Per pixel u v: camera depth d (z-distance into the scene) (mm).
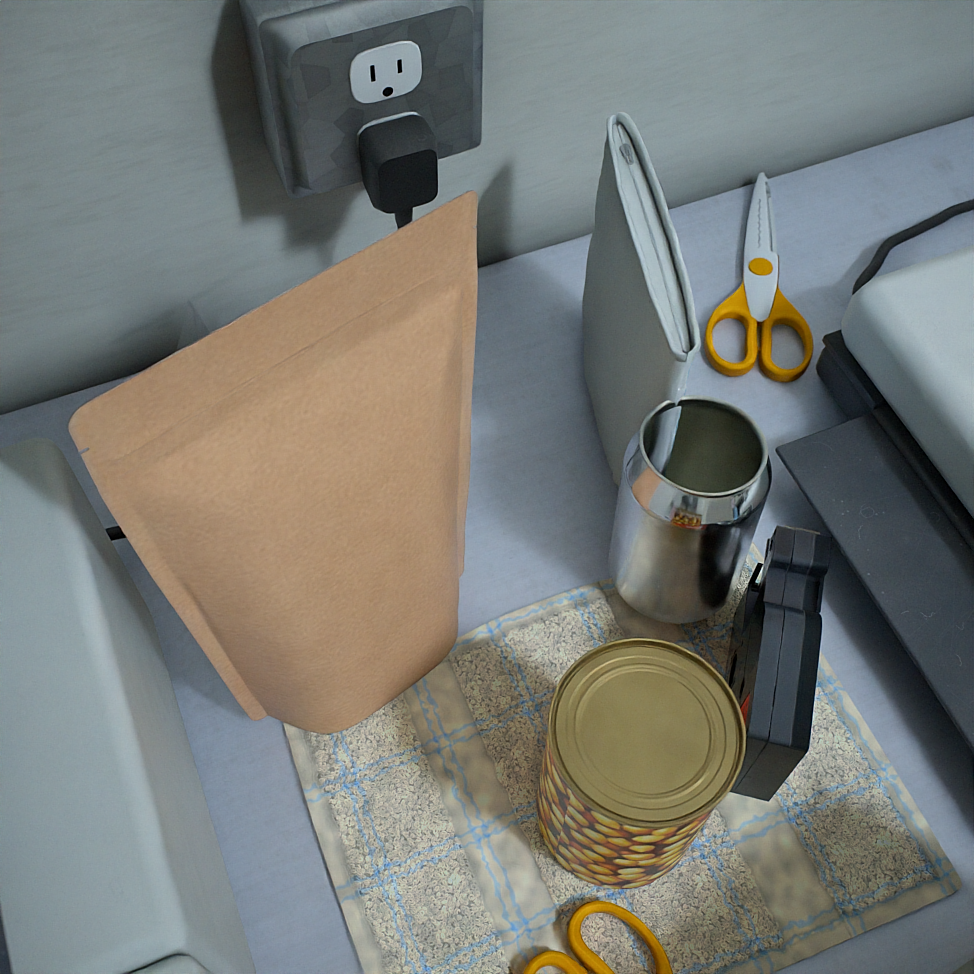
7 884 354
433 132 551
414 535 487
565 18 590
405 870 518
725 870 518
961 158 765
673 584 539
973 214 738
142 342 661
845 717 556
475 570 602
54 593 407
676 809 425
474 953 499
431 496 482
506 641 577
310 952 503
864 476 598
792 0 642
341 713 538
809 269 713
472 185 662
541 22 586
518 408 657
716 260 717
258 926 509
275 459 417
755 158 744
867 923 506
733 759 435
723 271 712
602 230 583
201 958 374
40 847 360
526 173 672
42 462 436
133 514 398
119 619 444
